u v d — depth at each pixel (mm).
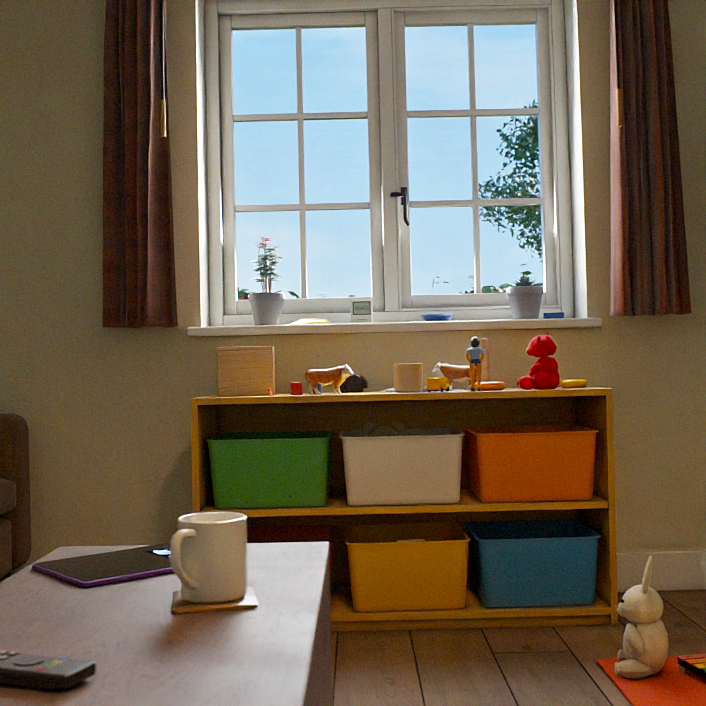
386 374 2920
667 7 2843
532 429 2850
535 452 2555
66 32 2946
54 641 953
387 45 3102
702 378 2916
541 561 2550
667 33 2859
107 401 2922
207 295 3070
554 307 3084
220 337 2925
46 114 2941
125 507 2915
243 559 1099
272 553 1399
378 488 2561
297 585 1186
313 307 3112
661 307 2772
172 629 991
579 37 2939
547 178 3117
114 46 2837
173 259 2834
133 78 2825
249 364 2663
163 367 2923
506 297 3110
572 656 2268
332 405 2891
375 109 3124
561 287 3084
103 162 2798
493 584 2551
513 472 2557
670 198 2773
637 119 2856
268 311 2944
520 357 2920
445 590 2554
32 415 2922
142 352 2925
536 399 2889
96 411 2921
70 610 1079
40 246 2933
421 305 3110
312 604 1087
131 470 2917
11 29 2947
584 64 2938
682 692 1961
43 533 2914
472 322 2888
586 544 2550
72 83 2943
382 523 2883
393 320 3084
